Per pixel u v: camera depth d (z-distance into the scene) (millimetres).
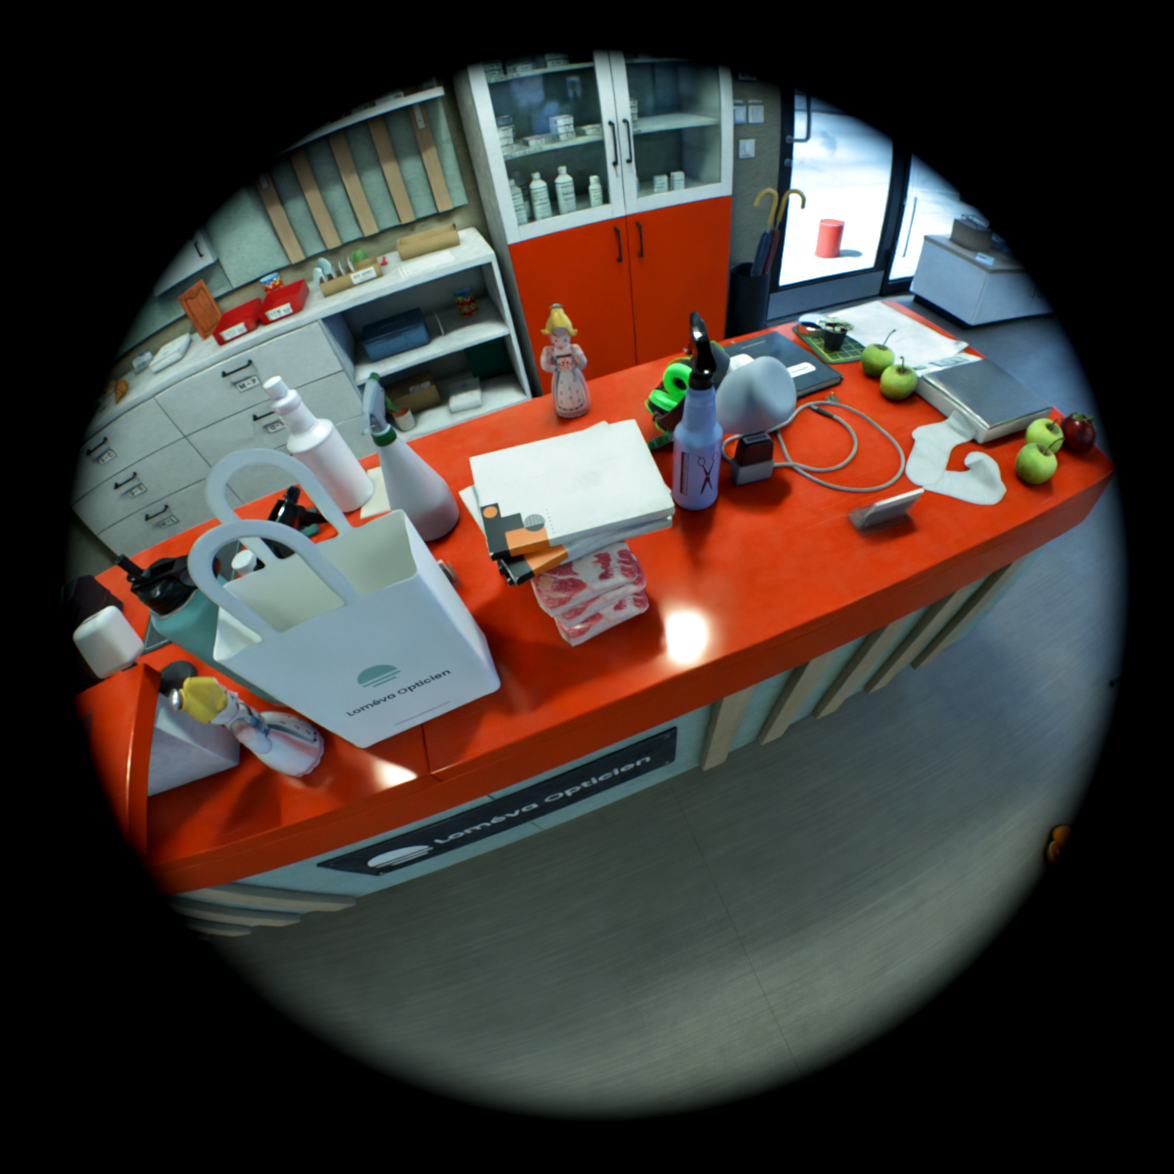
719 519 719
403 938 1176
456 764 550
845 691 1024
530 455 554
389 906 1228
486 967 1120
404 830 747
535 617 657
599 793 995
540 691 591
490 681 574
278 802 543
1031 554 883
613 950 1116
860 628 706
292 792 549
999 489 667
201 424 1621
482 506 521
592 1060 970
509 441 901
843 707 1401
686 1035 982
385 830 650
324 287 1573
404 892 1248
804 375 881
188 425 1601
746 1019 984
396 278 1588
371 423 615
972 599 922
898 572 623
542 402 965
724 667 616
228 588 427
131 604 791
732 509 727
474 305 1960
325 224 1613
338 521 429
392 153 1510
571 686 589
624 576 541
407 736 577
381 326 1831
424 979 1112
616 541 541
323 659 426
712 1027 985
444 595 481
